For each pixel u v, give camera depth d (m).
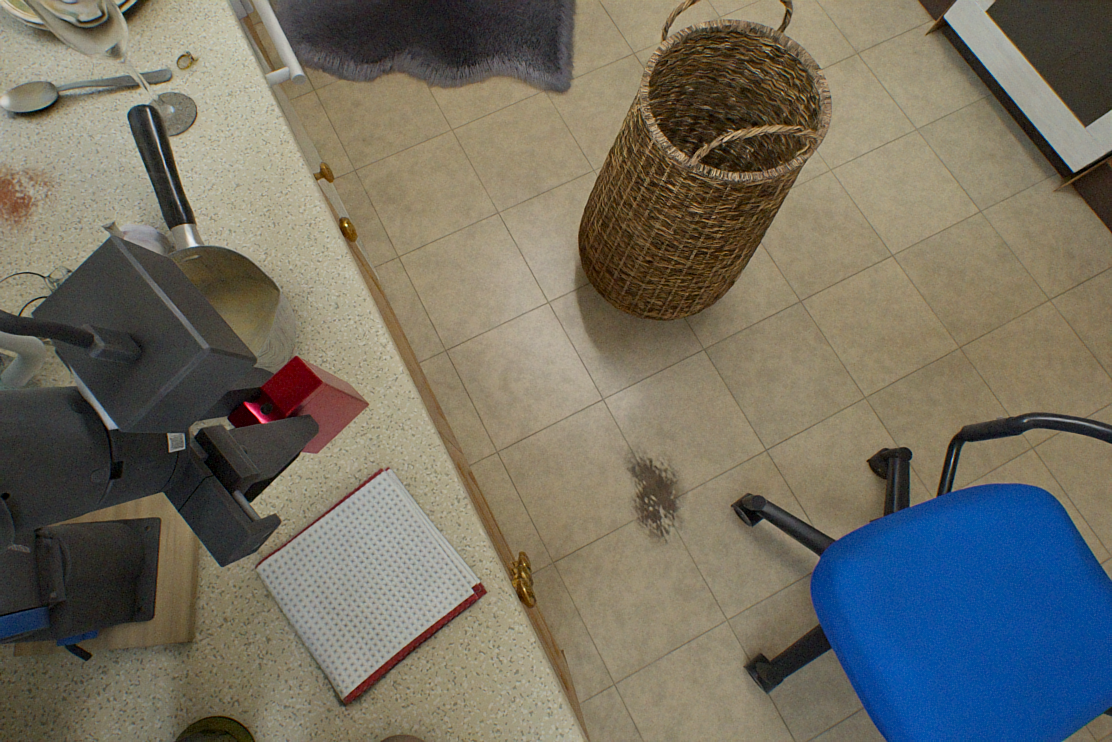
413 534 0.532
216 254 0.548
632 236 1.178
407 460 0.556
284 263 0.605
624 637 1.359
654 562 1.401
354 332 0.587
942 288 1.587
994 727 0.873
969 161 1.686
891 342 1.547
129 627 0.505
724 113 1.236
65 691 0.503
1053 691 0.886
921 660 0.895
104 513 0.529
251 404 0.350
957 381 1.522
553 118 1.706
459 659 0.513
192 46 0.670
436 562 0.526
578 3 1.809
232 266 0.572
